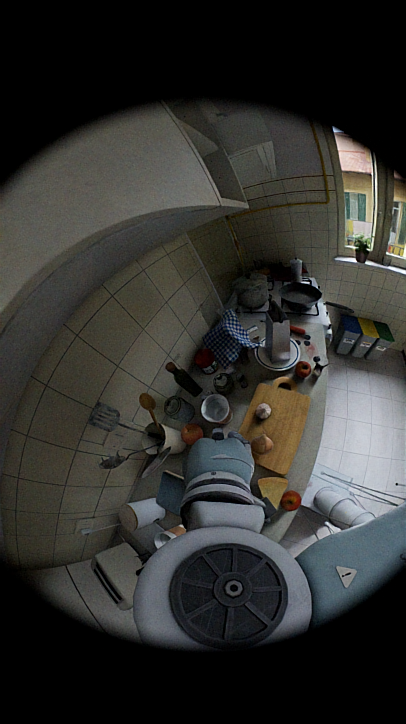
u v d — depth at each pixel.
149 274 0.378
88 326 0.270
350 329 0.813
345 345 0.970
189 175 0.060
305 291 0.580
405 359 0.551
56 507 0.159
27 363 0.098
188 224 0.205
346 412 0.833
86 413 0.295
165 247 0.388
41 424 0.183
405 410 0.433
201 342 0.709
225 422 0.434
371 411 0.685
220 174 0.138
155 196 0.053
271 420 0.390
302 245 0.657
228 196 0.203
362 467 0.524
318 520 0.438
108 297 0.294
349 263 0.510
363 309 0.731
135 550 0.249
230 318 0.552
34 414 0.170
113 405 0.369
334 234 0.424
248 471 0.104
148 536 0.286
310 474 0.261
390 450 0.413
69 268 0.051
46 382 0.198
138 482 0.459
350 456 0.638
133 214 0.051
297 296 0.591
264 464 0.329
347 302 0.808
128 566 0.157
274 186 0.332
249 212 0.585
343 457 0.671
